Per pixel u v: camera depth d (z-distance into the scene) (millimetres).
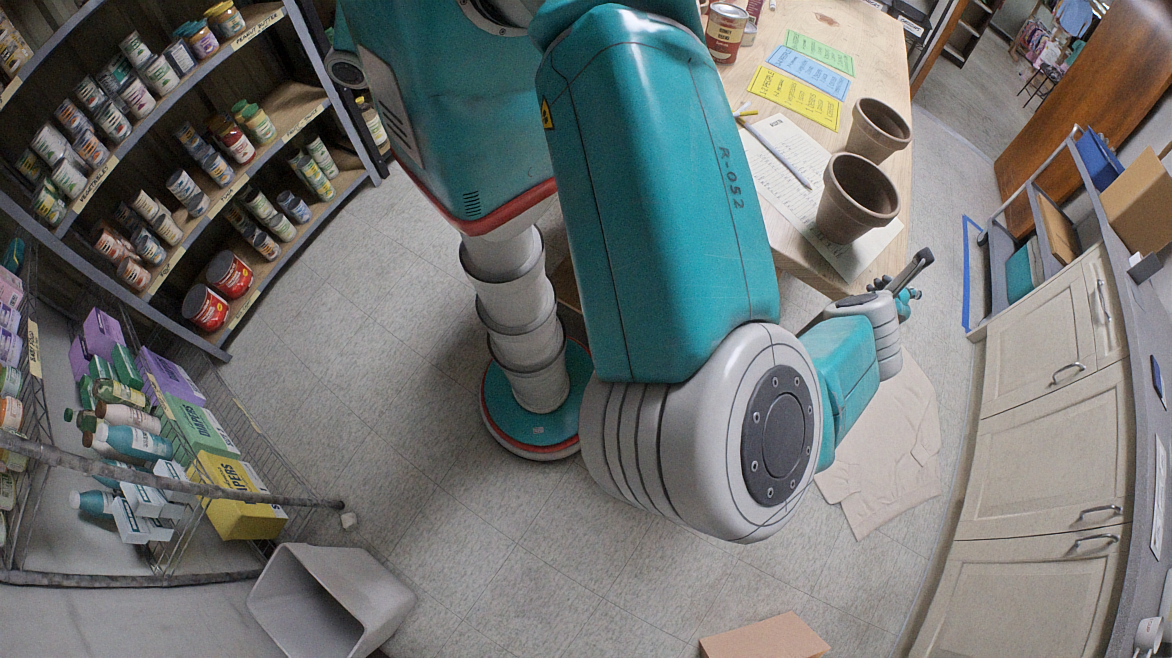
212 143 1096
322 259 1541
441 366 1346
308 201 1528
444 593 1053
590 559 1098
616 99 123
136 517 484
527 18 203
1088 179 683
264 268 1394
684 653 966
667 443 124
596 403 163
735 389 117
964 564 786
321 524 1124
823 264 484
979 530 798
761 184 538
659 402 132
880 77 714
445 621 1017
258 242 1317
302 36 957
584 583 1069
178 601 522
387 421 1270
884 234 506
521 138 298
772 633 907
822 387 167
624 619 1021
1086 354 596
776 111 616
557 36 143
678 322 123
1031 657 350
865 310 239
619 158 128
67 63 448
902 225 515
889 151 498
